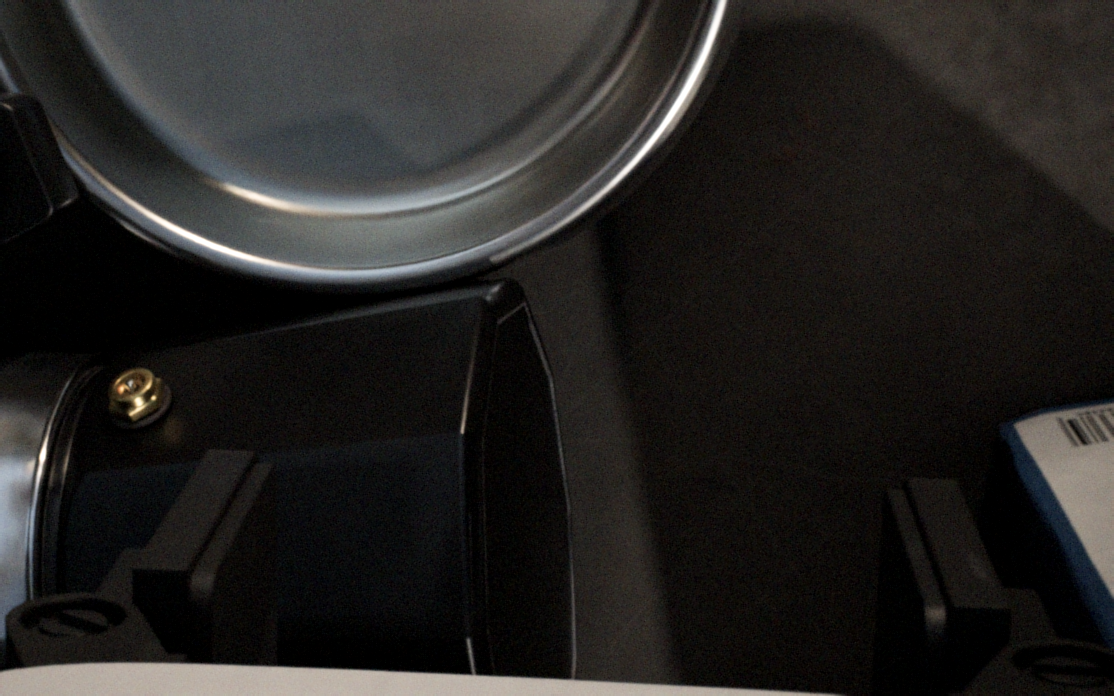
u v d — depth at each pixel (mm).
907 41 445
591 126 424
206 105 435
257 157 436
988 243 452
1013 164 448
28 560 378
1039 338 455
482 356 372
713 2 397
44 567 380
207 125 436
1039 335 455
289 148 435
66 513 378
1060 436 438
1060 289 453
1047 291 453
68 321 476
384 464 361
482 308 380
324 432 368
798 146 452
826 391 462
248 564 226
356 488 362
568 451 471
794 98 450
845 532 468
